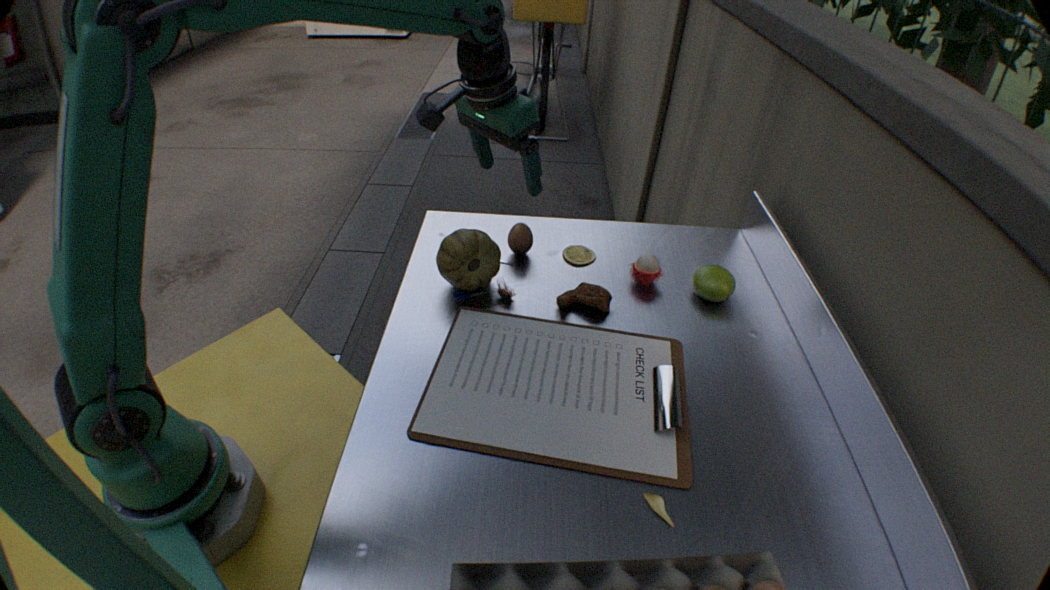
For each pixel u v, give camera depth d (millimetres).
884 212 591
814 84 758
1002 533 379
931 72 640
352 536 473
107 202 333
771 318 740
